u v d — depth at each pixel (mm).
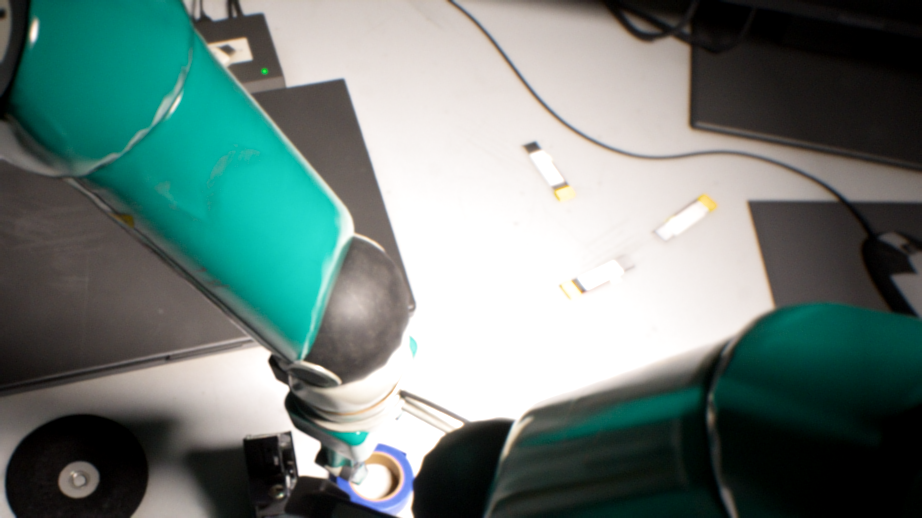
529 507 428
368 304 542
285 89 1076
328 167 1041
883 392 273
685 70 1132
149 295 993
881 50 1127
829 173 1068
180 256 464
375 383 603
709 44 1119
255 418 967
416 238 1045
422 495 509
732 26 1145
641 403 368
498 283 1021
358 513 636
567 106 1113
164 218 438
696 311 1001
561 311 1005
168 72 389
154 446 958
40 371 967
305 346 535
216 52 1092
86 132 378
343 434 660
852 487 273
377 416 653
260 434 960
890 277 982
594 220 1049
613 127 1099
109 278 1000
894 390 271
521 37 1157
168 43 388
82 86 364
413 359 671
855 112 1089
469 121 1107
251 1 1191
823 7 991
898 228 1033
